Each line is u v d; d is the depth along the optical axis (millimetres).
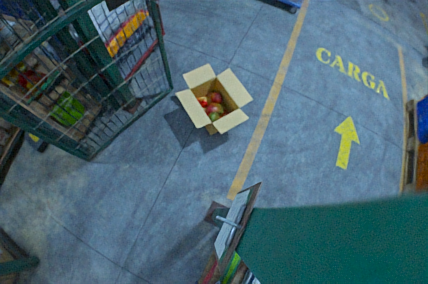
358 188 1555
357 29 2287
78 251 1268
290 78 1887
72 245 1277
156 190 1475
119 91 1421
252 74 1871
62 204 1375
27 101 1036
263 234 214
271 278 141
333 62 2012
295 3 2089
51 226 1306
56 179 1437
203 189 1499
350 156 1651
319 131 1714
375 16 2481
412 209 56
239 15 2159
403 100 1935
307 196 1517
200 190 1496
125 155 1548
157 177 1508
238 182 1531
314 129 1718
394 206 66
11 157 1457
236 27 2082
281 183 1544
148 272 1268
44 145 1485
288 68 1928
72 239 1293
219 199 1481
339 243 90
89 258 1260
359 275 66
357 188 1555
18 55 569
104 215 1381
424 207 51
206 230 1400
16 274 1023
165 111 1694
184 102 1432
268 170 1574
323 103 1817
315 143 1673
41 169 1451
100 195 1429
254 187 367
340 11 2393
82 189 1432
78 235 1309
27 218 1299
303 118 1747
